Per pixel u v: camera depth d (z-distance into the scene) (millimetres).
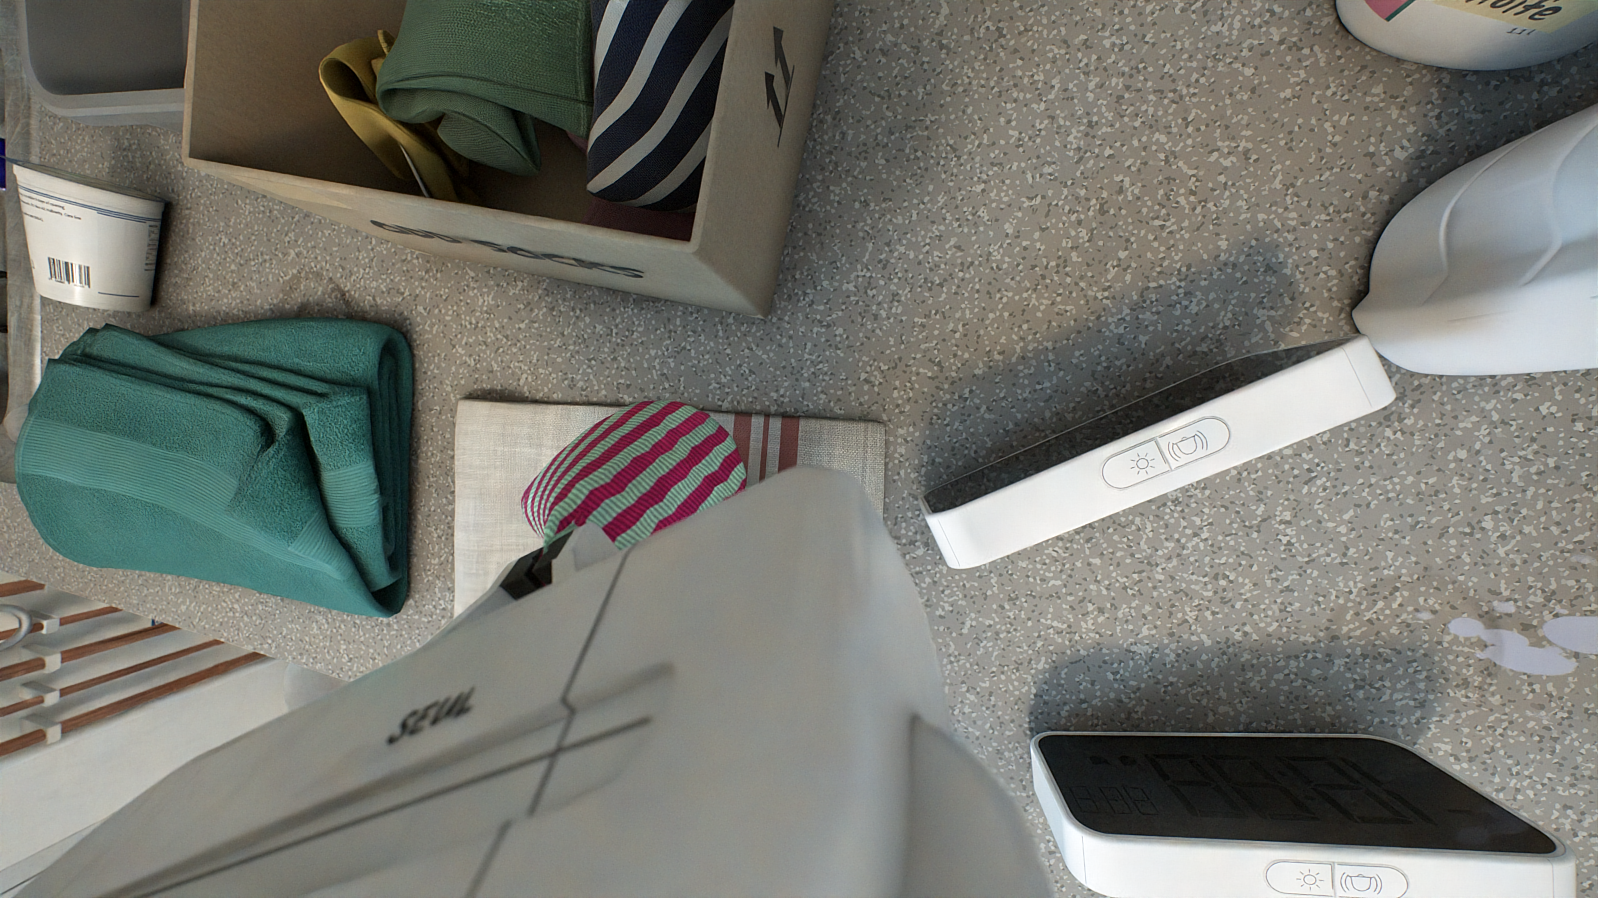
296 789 89
